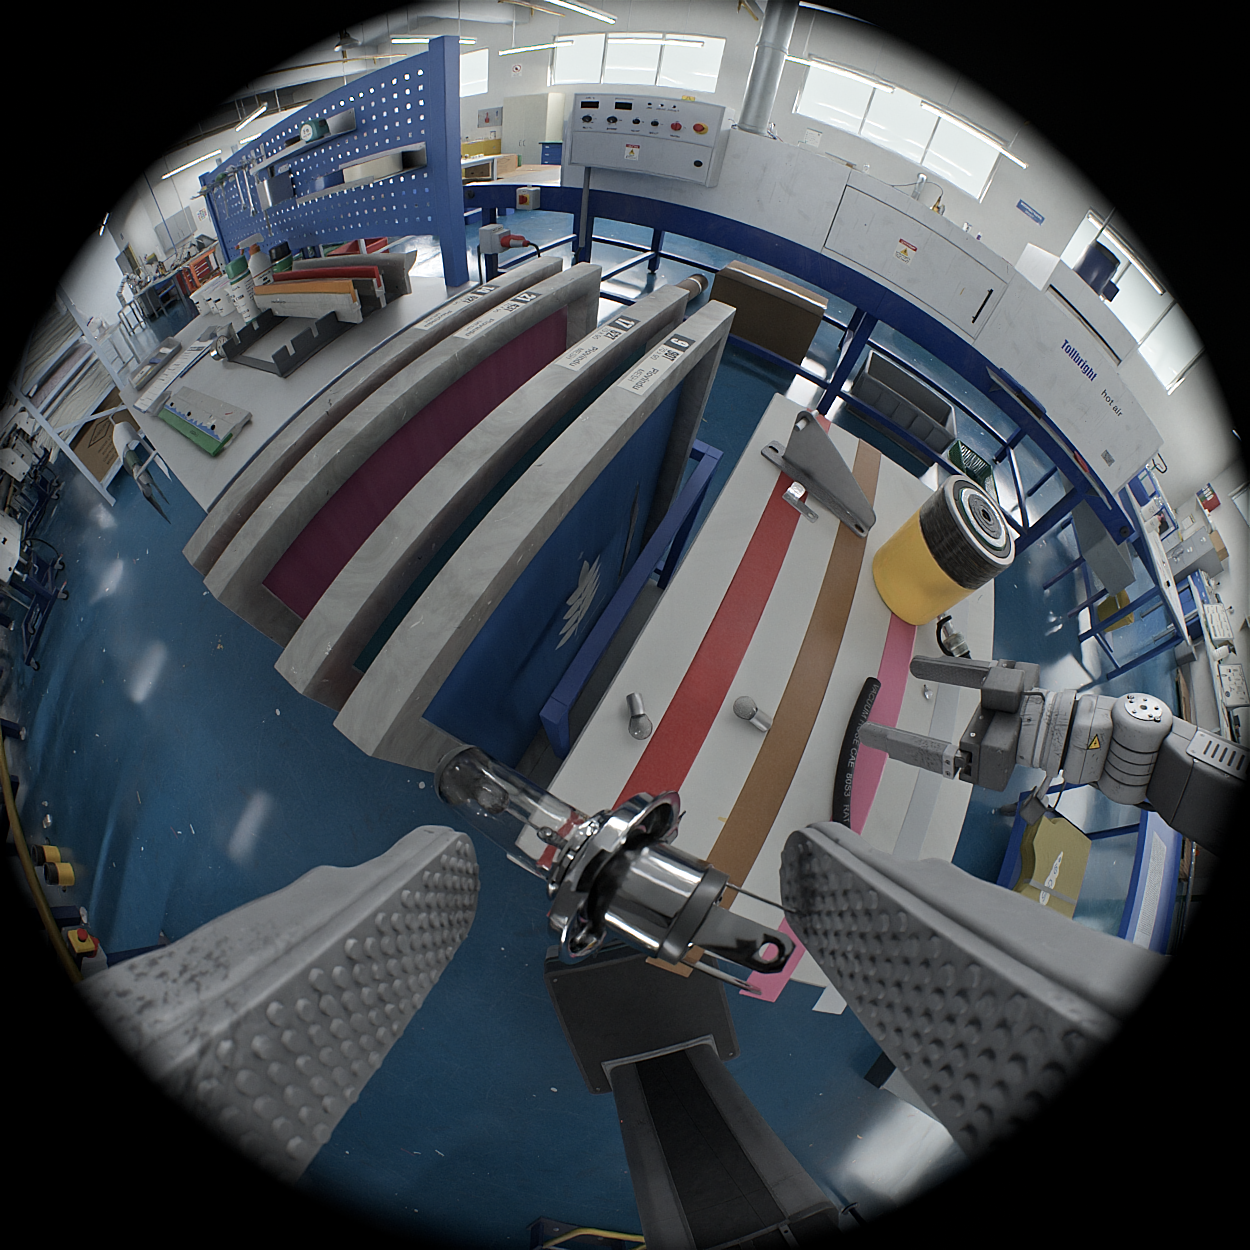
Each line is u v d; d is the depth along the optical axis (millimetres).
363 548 309
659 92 2458
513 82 2512
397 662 278
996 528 354
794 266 1254
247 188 376
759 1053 826
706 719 428
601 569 826
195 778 972
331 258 583
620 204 1303
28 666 801
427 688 291
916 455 1869
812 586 501
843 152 2390
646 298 497
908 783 414
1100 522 1165
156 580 1227
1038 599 1645
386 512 521
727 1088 461
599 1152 603
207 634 1181
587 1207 419
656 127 810
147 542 1293
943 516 375
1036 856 873
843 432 632
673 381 449
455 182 458
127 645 1085
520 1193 441
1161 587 846
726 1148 273
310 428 363
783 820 393
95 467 1108
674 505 756
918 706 452
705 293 2343
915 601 458
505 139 3545
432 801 1096
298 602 437
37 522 1208
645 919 64
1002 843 1123
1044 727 199
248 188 378
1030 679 241
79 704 893
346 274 545
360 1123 509
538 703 922
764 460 576
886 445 1882
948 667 341
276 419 513
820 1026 862
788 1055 815
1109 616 1383
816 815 396
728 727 427
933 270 898
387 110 268
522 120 3134
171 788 927
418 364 404
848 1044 814
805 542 526
